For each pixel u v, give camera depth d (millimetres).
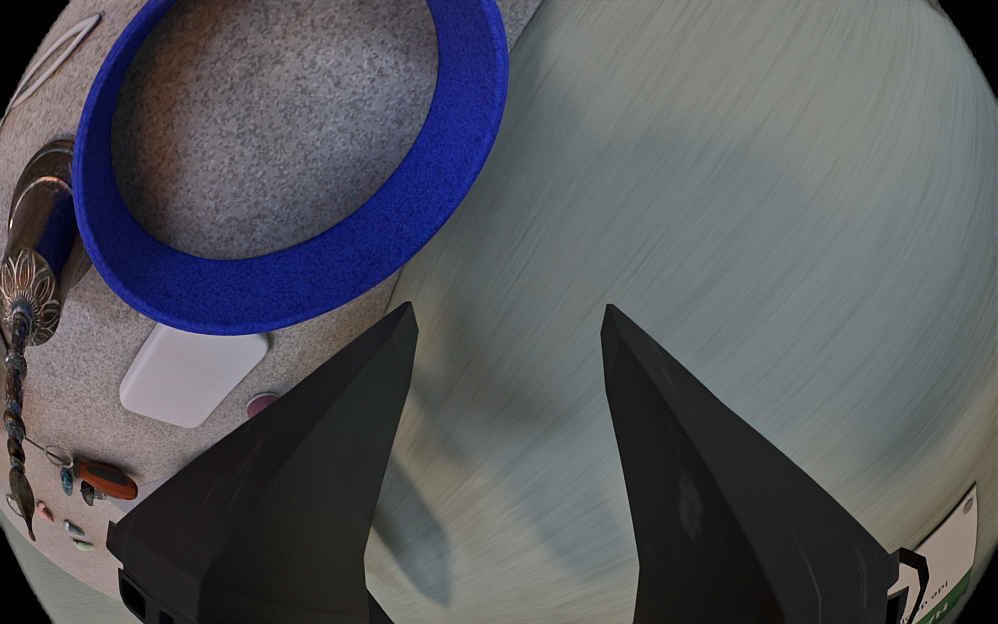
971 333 53
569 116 169
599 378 182
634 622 65
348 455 63
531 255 198
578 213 176
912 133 61
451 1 112
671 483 54
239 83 107
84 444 133
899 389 86
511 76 186
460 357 245
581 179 172
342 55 129
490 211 211
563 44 162
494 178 206
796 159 107
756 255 127
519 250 202
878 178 82
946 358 66
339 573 58
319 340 263
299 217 181
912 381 81
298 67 120
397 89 161
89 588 225
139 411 160
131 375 145
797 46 88
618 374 78
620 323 80
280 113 132
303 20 103
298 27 104
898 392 86
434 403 271
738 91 115
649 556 61
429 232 181
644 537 64
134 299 92
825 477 111
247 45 95
